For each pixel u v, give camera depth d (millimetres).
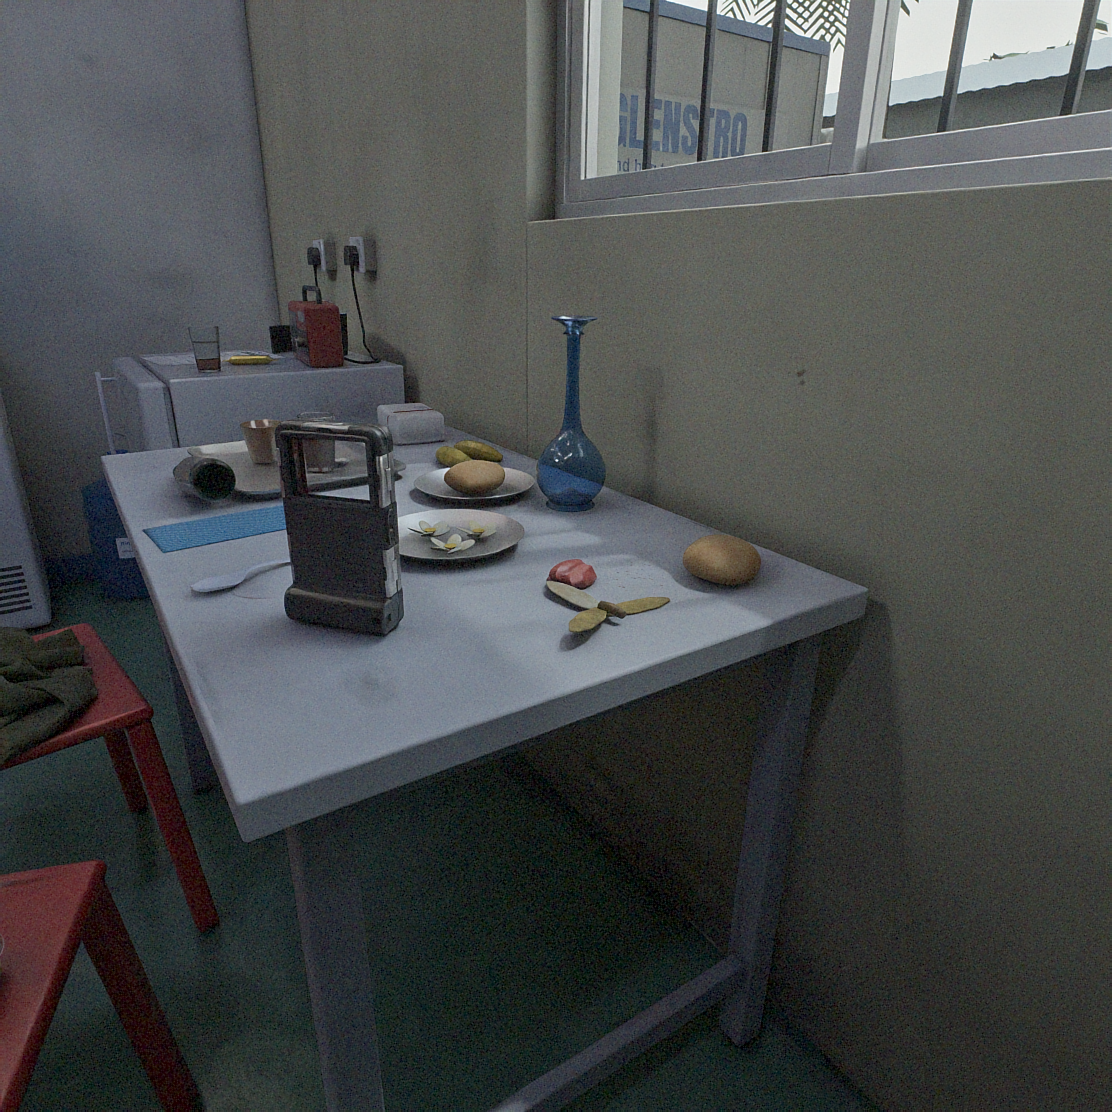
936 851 876
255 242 2681
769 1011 1165
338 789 538
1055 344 673
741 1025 1080
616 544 974
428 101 1548
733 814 1168
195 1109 1018
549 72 1274
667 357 1098
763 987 1076
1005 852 804
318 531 711
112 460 1357
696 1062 1088
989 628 773
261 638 717
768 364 947
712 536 871
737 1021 1086
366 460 665
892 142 862
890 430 824
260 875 1413
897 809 911
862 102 851
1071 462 681
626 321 1159
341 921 615
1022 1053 831
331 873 594
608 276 1175
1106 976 740
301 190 2323
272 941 1275
